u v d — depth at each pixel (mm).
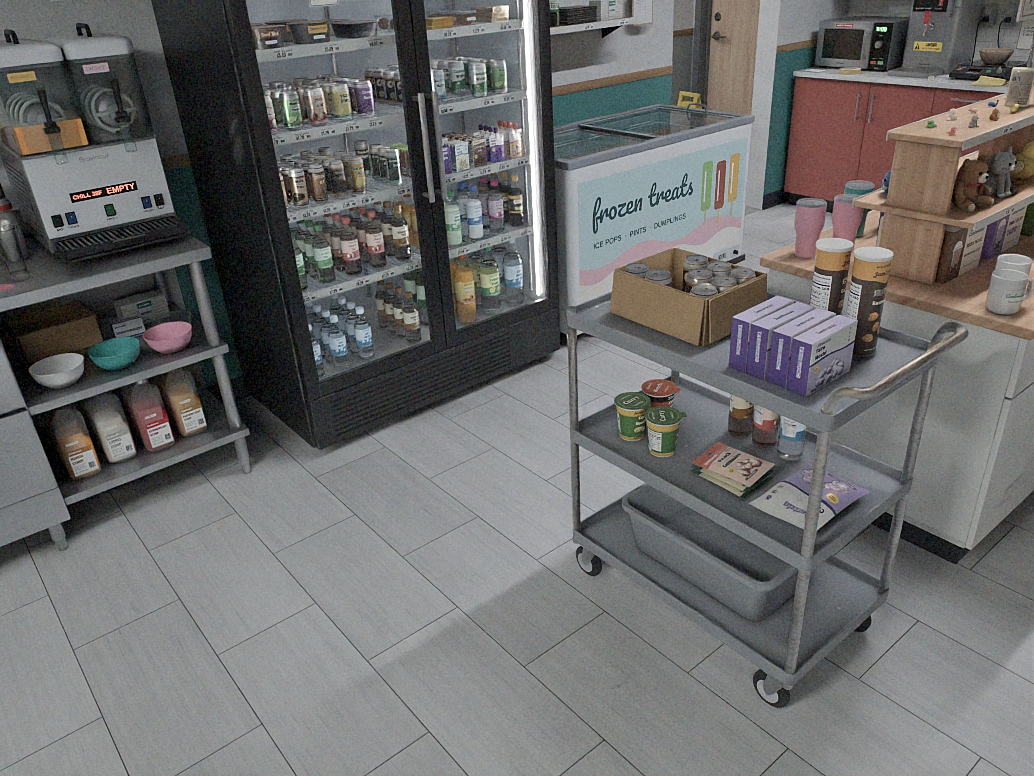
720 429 2220
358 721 2036
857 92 5028
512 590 2424
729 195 4233
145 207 2642
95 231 2581
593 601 2365
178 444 2885
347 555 2607
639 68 4473
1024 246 2498
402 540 2659
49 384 2522
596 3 3986
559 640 2239
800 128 5409
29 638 2353
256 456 3163
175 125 3053
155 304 3005
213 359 2823
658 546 2231
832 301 1811
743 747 1913
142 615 2413
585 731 1975
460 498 2847
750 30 6264
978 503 2268
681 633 2238
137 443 2906
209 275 3328
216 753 1975
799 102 5351
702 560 2095
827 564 2231
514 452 3090
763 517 1874
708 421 2260
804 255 2507
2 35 2628
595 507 2761
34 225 2577
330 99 2841
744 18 6269
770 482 1992
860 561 2455
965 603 2281
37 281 2392
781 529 1833
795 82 5325
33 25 2671
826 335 1632
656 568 2254
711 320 1850
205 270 3311
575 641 2232
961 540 2345
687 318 1876
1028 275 2139
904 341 1845
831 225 5284
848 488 1893
